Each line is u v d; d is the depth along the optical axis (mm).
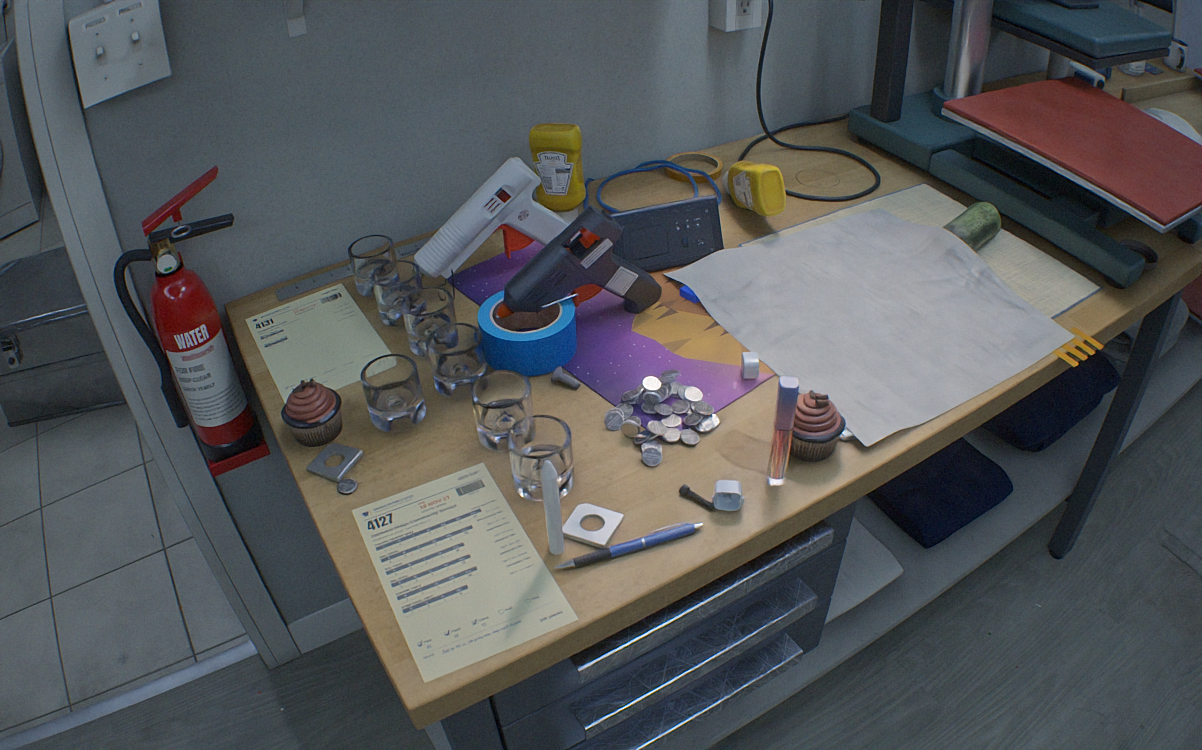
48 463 2014
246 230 1094
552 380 953
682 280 1089
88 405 2171
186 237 973
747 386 945
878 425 878
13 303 2009
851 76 1537
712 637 903
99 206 941
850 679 1531
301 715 1489
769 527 794
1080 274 1117
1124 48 1248
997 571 1702
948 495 1553
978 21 1261
